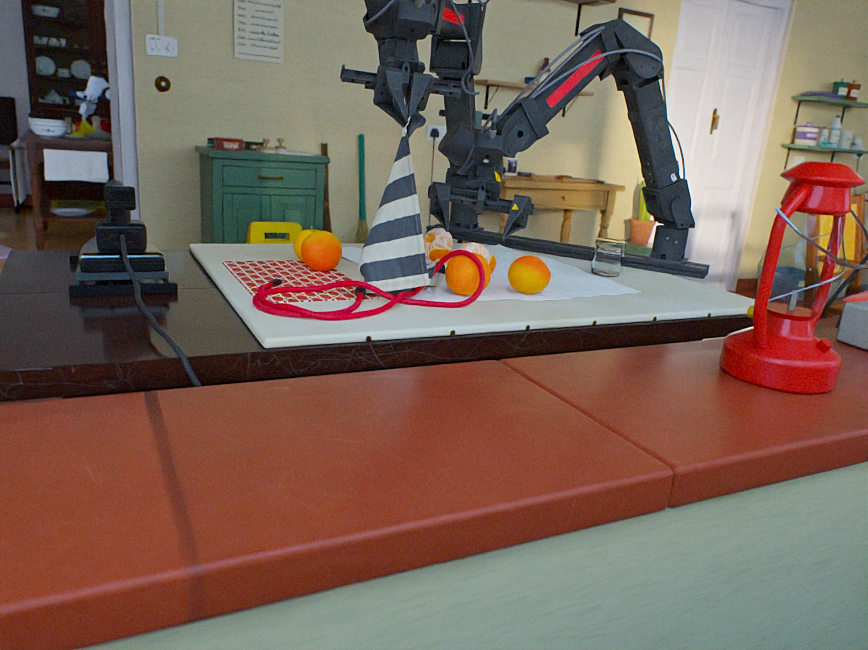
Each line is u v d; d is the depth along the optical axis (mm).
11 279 932
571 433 613
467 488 504
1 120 6174
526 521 500
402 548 455
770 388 769
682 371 809
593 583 586
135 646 411
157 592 385
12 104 6198
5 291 874
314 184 3187
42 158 4466
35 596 360
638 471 552
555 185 3658
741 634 721
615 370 793
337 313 838
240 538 423
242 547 414
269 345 741
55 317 789
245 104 3309
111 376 672
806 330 779
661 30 4267
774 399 741
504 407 659
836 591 787
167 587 387
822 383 760
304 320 816
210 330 789
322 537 431
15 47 6181
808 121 5096
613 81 4218
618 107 4291
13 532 411
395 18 908
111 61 3143
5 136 6214
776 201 5194
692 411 688
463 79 1269
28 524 419
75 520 427
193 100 3203
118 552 400
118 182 946
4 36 6123
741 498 648
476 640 542
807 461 644
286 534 431
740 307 1076
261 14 3217
